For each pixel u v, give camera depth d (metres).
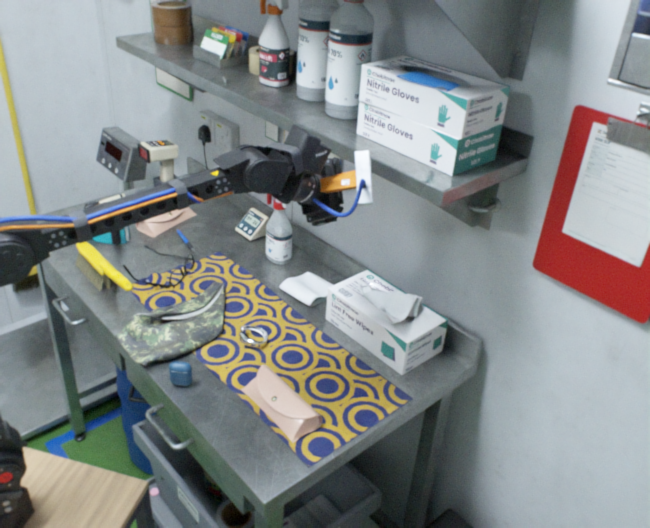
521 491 1.506
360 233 1.662
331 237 1.763
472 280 1.418
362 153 1.091
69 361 2.143
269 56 1.467
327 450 1.211
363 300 1.470
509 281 1.340
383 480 1.942
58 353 2.100
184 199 0.991
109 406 2.479
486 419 1.520
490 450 1.543
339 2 1.464
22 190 2.567
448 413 1.618
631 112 1.043
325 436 1.240
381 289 1.510
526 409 1.415
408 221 1.514
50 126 2.529
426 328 1.393
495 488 1.571
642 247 1.085
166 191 0.969
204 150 2.053
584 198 1.138
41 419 2.328
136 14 2.218
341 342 1.482
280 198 1.100
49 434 2.350
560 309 1.265
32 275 2.673
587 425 1.302
